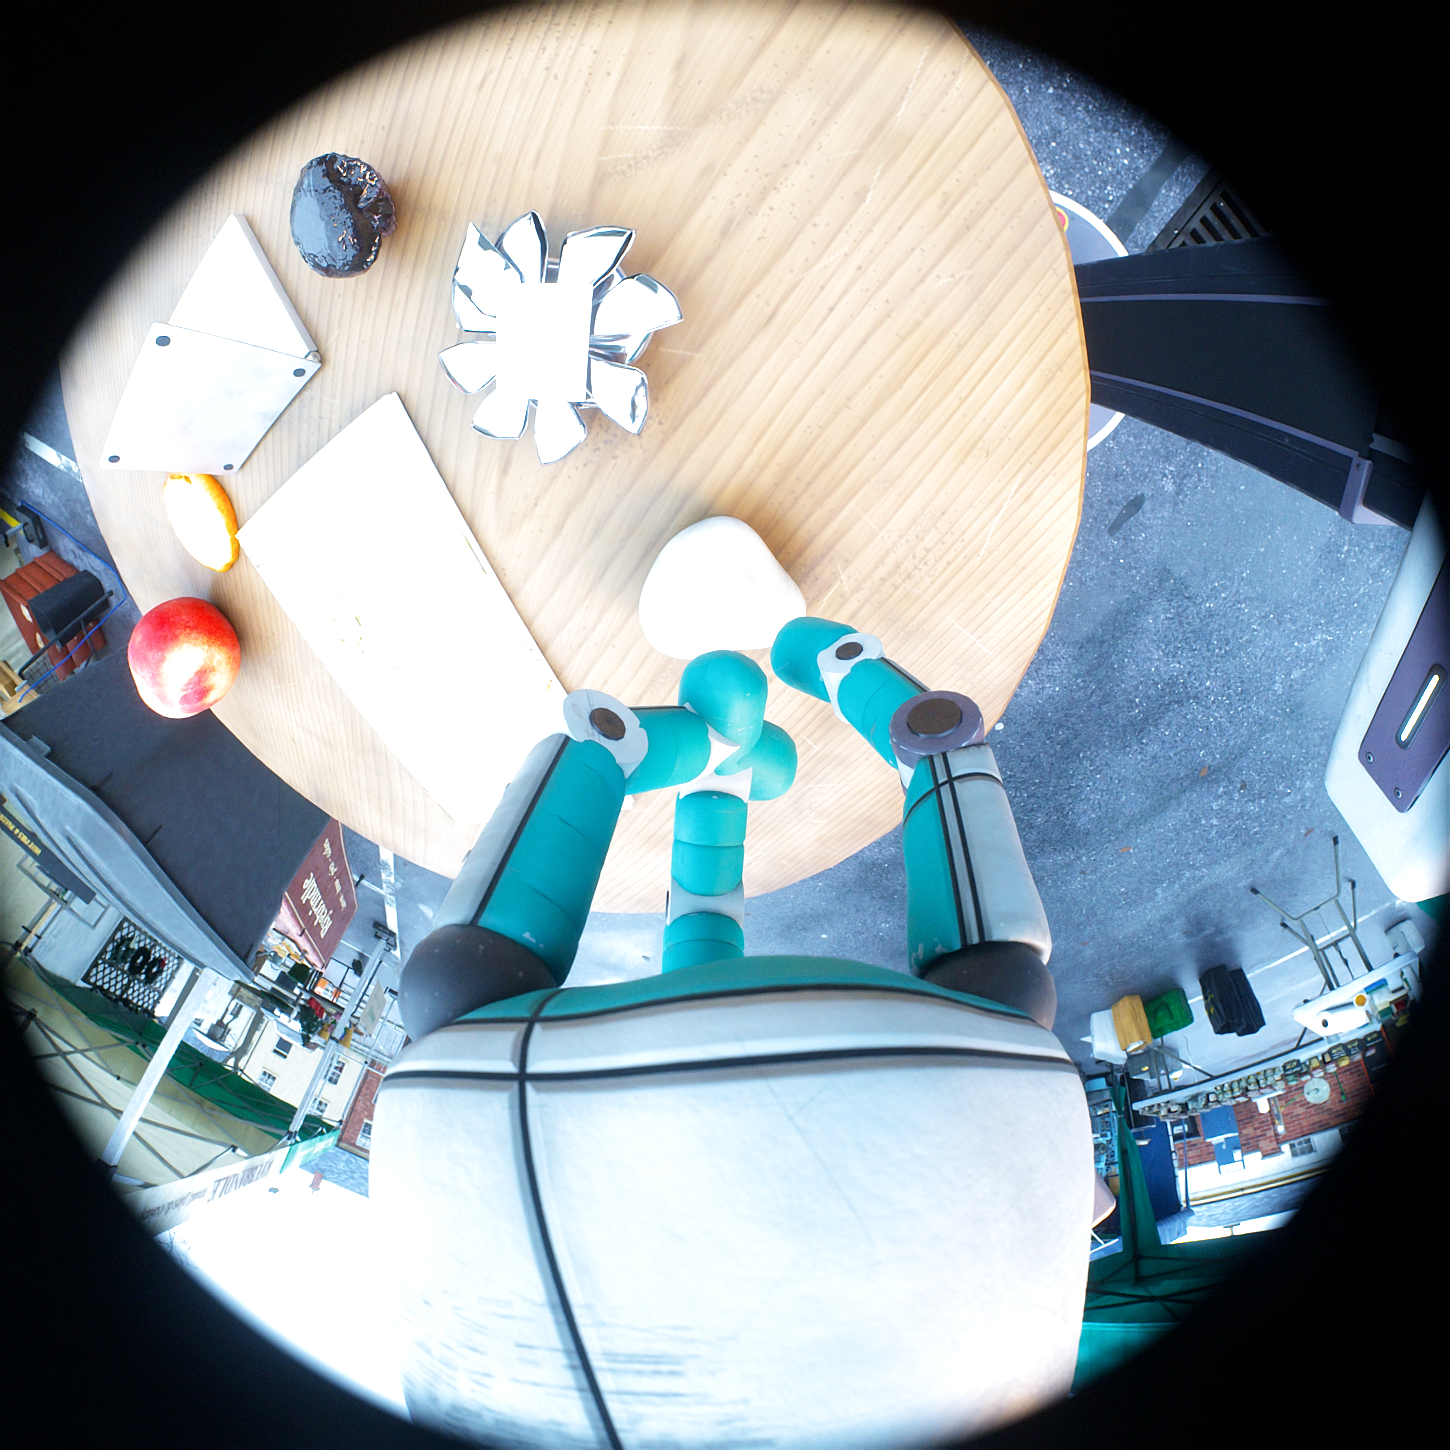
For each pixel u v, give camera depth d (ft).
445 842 1.374
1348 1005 3.756
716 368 0.529
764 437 0.578
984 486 0.563
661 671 0.846
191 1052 12.965
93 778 1.722
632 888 1.335
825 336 0.484
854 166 0.347
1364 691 0.377
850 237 0.403
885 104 0.294
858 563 0.669
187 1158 6.087
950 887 0.181
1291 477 0.833
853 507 0.619
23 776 1.560
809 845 1.090
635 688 0.879
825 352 0.497
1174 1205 13.123
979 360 0.464
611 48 0.276
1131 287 1.234
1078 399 0.461
